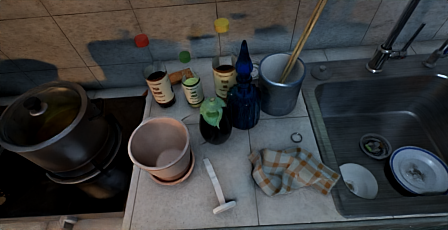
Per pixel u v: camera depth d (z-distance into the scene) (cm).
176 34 77.4
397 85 77.2
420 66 76.4
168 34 77.3
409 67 76.4
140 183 60.4
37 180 65.8
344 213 52.9
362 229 55.8
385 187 72.6
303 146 63.3
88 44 79.3
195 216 55.0
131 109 78.0
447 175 71.8
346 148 80.7
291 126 67.1
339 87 77.0
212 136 58.4
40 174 66.8
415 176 73.4
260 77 61.1
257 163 59.1
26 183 65.5
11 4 67.3
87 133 58.5
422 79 75.5
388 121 85.6
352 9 72.5
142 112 77.5
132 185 60.2
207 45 81.4
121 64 86.9
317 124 66.6
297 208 54.5
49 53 81.7
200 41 79.9
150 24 74.1
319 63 79.8
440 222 52.0
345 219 52.6
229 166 61.4
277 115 68.6
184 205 56.6
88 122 58.3
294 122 67.7
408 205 53.1
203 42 80.3
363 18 75.1
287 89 59.4
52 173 65.7
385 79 74.9
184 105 73.9
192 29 76.1
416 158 76.5
